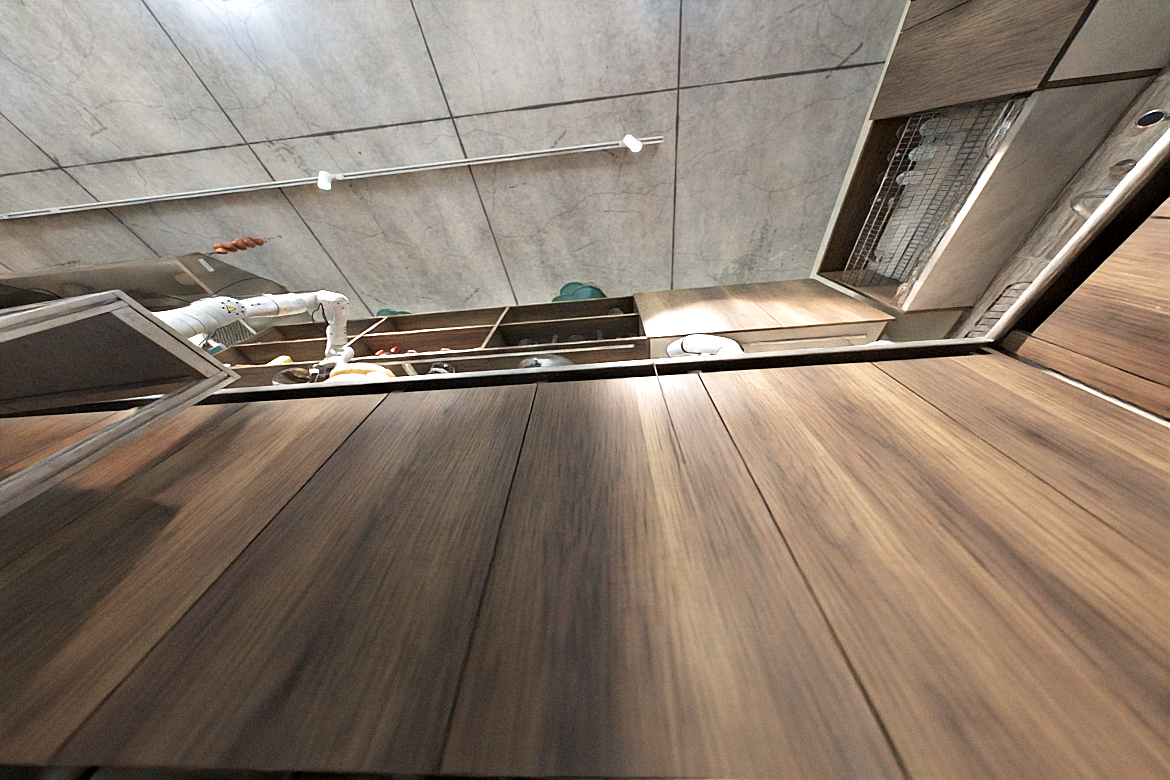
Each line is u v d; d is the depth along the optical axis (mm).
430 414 818
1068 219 1126
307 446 756
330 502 609
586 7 1609
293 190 2191
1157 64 898
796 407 710
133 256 2522
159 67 1770
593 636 394
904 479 535
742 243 2424
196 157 2061
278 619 444
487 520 544
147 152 2044
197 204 2256
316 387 965
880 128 1519
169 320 887
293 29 1667
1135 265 604
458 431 750
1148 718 301
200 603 473
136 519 618
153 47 1716
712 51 1714
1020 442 576
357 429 794
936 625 372
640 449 648
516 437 714
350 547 526
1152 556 411
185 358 774
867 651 359
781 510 509
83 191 2202
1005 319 796
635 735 322
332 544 534
